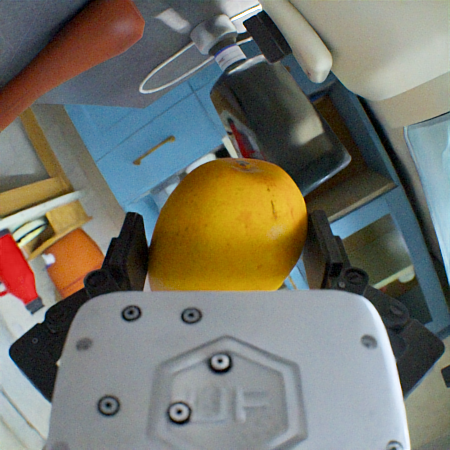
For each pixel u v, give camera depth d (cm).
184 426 7.9
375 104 92.5
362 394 8.4
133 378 8.9
